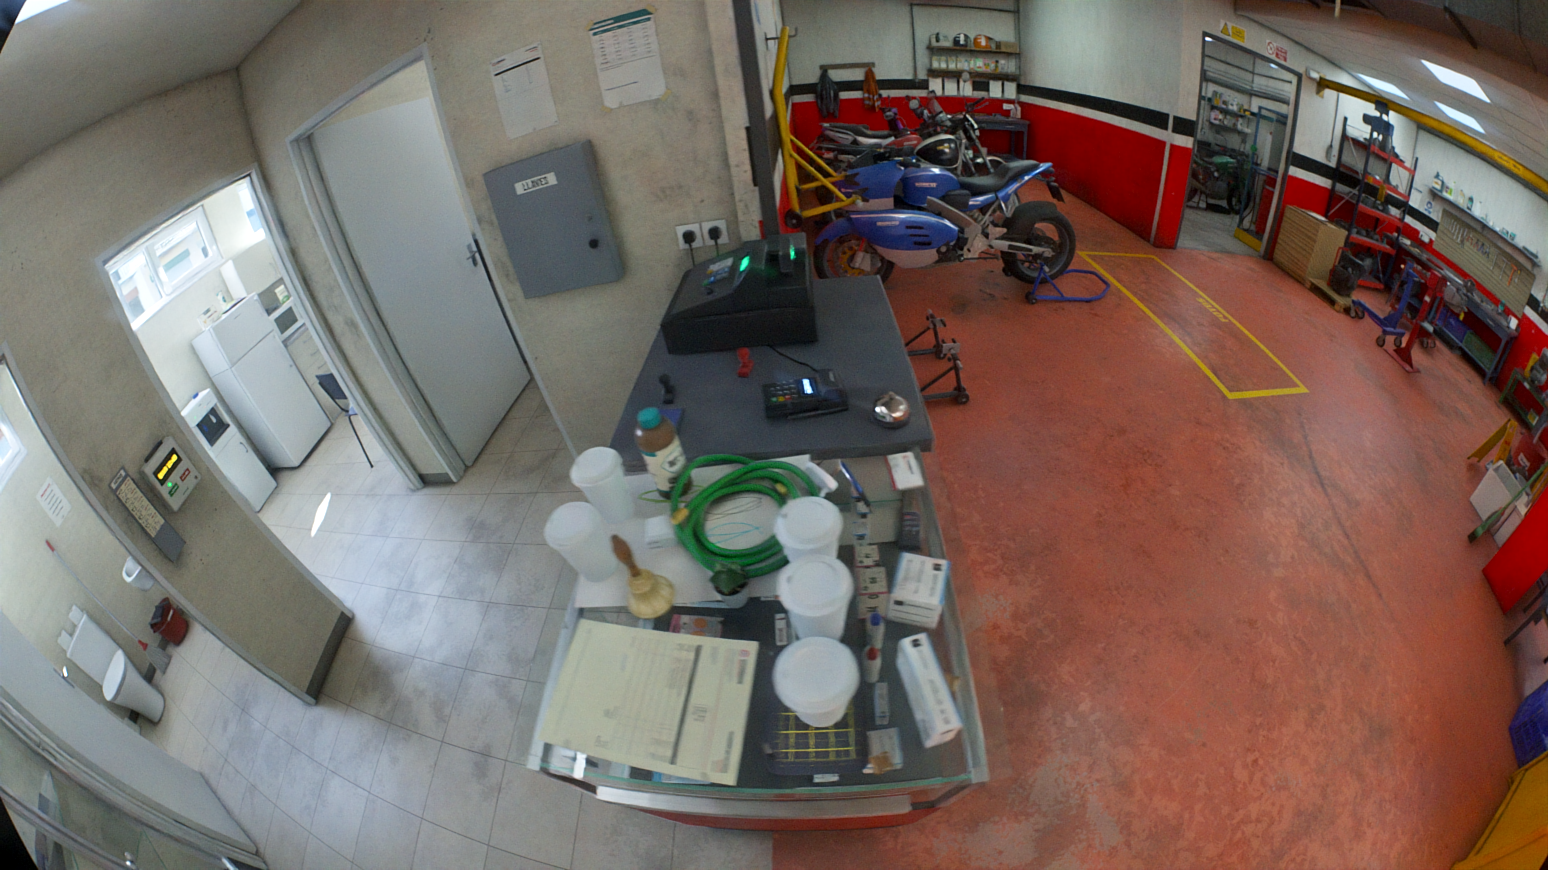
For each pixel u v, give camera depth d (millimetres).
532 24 1052
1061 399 2404
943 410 2444
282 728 1167
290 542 2111
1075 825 954
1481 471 1063
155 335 1482
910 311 3278
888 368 1130
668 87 1237
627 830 1107
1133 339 2785
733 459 926
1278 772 797
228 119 850
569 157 1298
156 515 700
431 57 1055
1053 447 2146
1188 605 1399
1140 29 3112
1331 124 2563
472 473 2465
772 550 760
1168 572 1528
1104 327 2924
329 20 833
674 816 834
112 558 956
